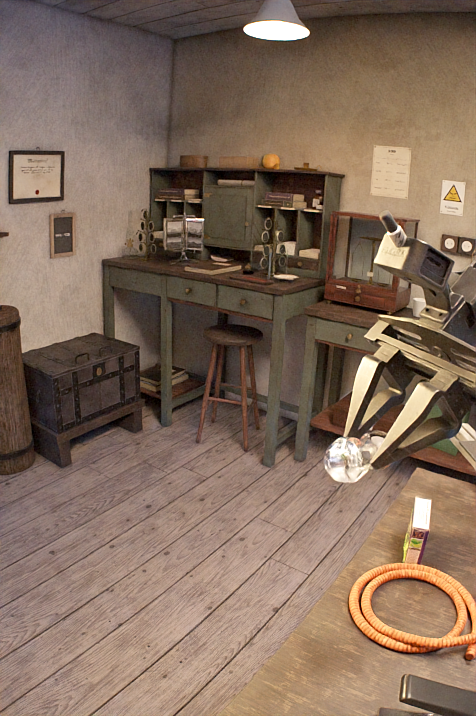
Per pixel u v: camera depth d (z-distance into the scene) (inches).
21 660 52.87
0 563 69.63
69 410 97.81
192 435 116.74
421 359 16.10
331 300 101.67
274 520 87.90
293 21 65.94
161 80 119.94
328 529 85.97
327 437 119.42
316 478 101.95
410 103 92.46
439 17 83.47
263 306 96.20
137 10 94.80
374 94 96.00
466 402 14.98
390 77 93.05
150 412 126.86
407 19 87.11
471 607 23.54
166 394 117.08
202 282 103.04
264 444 104.33
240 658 58.22
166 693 51.81
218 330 109.68
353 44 95.04
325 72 100.36
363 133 99.77
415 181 96.52
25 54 86.30
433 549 29.11
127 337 133.40
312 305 99.71
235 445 113.57
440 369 15.28
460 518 32.18
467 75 84.37
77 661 54.58
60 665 53.43
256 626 63.93
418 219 95.94
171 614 64.93
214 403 121.11
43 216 102.64
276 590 71.08
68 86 97.83
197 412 128.68
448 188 93.06
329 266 100.12
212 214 116.72
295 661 21.00
